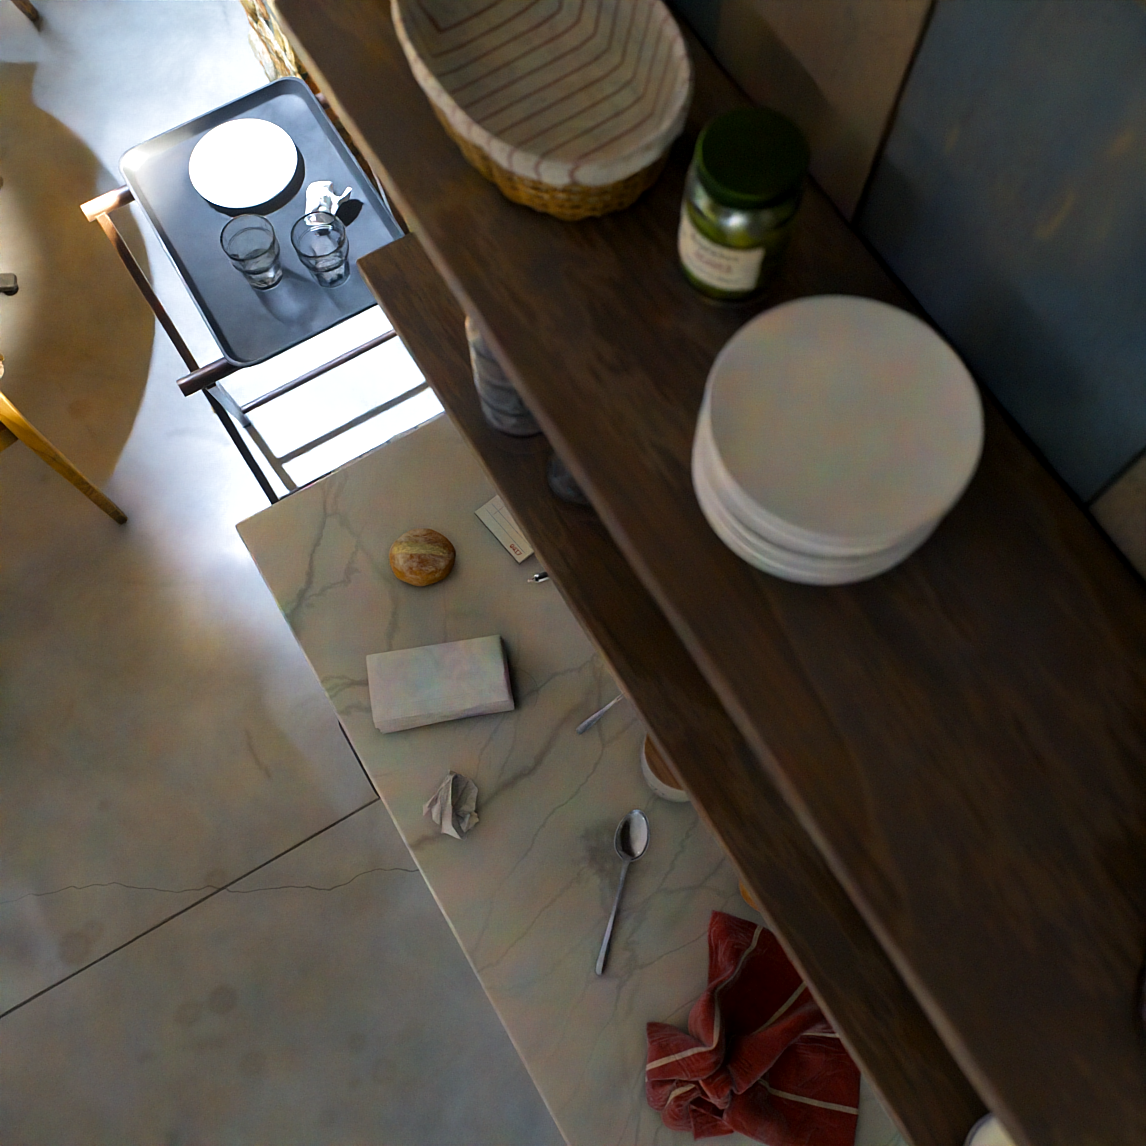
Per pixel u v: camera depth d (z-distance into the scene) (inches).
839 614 26.37
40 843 88.62
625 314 29.07
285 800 89.29
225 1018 84.19
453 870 52.72
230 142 71.58
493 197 30.32
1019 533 26.92
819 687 25.82
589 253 29.69
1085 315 23.78
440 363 43.03
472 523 58.30
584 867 52.64
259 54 93.20
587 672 55.63
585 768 54.12
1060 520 27.00
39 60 113.70
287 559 57.88
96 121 111.09
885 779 25.12
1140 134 20.13
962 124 24.16
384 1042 83.43
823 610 26.41
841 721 25.56
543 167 27.36
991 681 25.78
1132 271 21.96
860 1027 35.19
